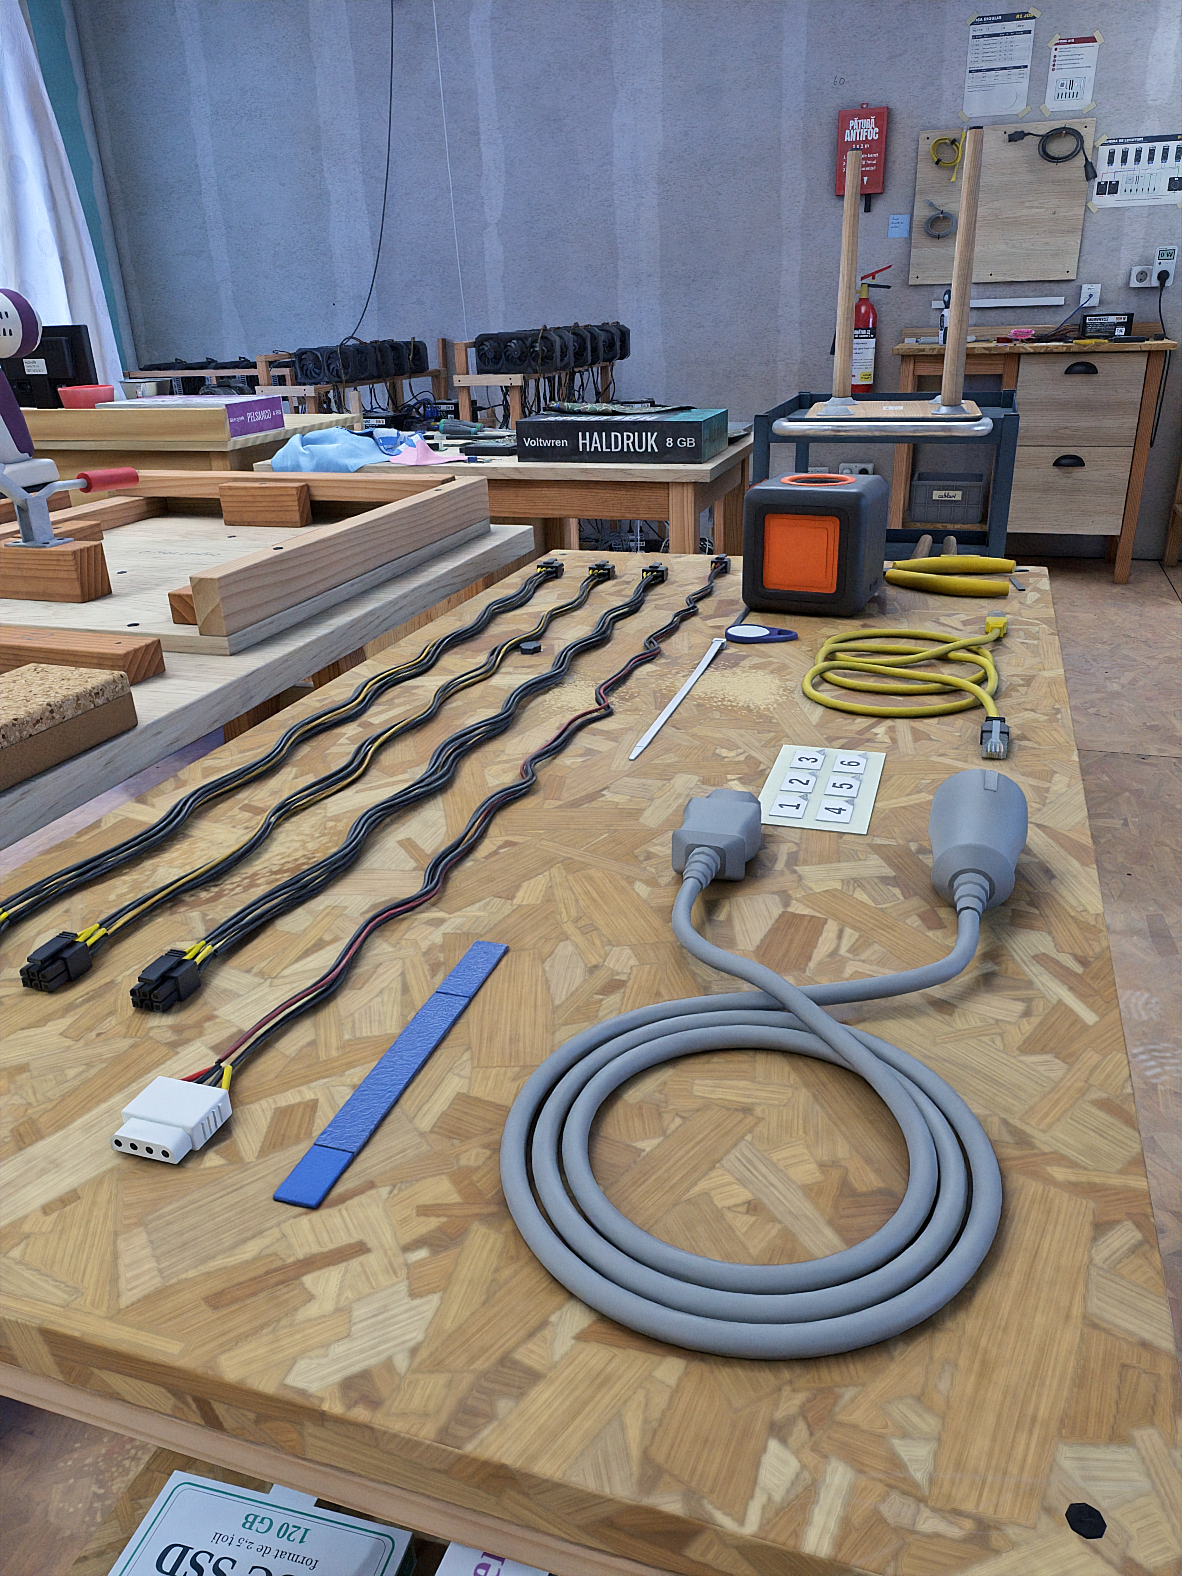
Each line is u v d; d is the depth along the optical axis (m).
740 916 0.413
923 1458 0.220
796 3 3.993
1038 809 0.489
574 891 0.435
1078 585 4.021
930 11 3.881
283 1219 0.283
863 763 0.539
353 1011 0.365
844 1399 0.232
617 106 4.300
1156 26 3.708
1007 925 0.401
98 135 4.991
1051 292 4.094
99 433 2.264
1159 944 1.833
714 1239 0.272
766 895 0.427
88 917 0.428
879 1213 0.278
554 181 4.475
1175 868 2.067
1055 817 0.481
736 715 0.611
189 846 0.483
